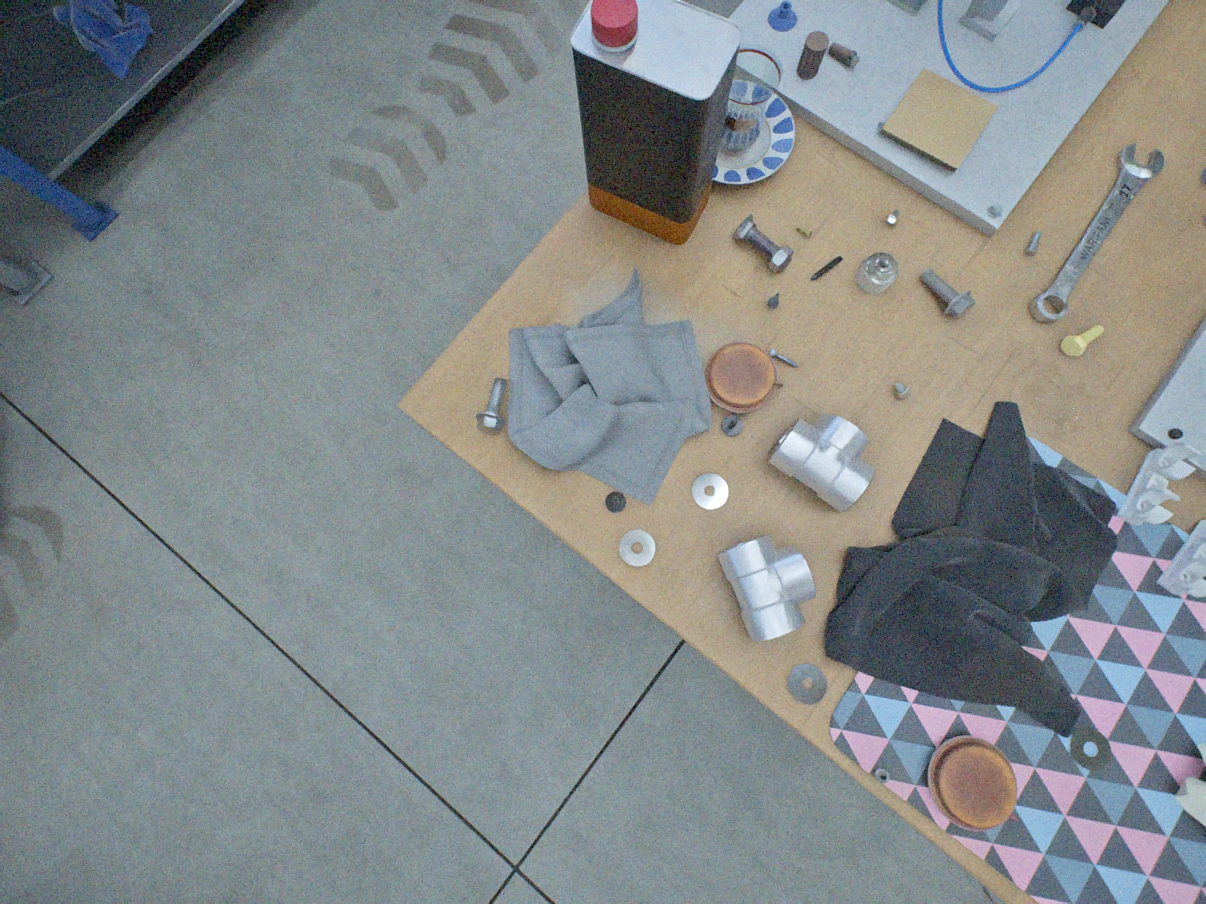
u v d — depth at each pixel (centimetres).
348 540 143.9
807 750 131.9
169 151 166.6
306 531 144.6
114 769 135.2
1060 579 50.3
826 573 53.9
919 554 51.2
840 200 61.2
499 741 134.0
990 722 50.9
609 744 133.4
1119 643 51.9
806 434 51.9
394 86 168.8
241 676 138.4
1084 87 61.2
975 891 125.8
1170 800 49.4
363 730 135.3
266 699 137.2
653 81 42.3
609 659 136.8
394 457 147.6
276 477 147.5
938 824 49.5
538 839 130.5
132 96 150.3
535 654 137.5
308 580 142.3
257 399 151.6
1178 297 58.1
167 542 145.0
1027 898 48.5
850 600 51.4
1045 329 57.9
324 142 165.9
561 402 57.6
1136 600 52.5
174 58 152.3
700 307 59.3
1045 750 50.4
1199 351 55.8
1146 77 62.9
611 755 132.8
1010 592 49.9
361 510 145.2
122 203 163.8
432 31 172.1
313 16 174.2
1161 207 60.0
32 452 150.5
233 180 164.3
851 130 61.0
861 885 126.5
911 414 56.6
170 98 170.0
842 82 62.2
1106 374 56.8
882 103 61.6
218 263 159.4
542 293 60.1
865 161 62.0
